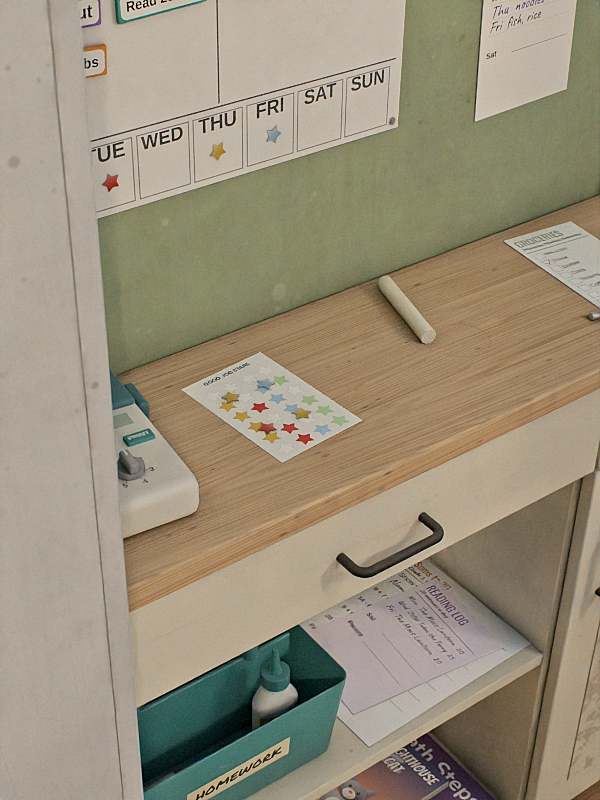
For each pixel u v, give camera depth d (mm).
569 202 1625
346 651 1628
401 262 1492
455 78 1402
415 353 1352
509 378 1319
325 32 1259
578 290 1456
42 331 734
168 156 1218
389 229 1454
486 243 1541
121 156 1187
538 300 1440
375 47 1306
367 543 1258
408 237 1479
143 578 1078
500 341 1373
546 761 1742
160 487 1108
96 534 837
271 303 1399
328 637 1647
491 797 1822
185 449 1217
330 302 1429
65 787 941
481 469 1314
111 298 1267
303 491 1171
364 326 1392
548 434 1358
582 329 1394
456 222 1516
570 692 1685
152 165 1213
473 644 1641
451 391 1299
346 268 1443
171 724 1439
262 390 1293
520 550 1601
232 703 1489
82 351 758
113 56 1133
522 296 1446
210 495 1165
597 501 1487
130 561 1094
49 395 759
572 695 1693
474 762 1858
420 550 1250
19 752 893
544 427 1347
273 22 1217
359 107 1332
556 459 1391
